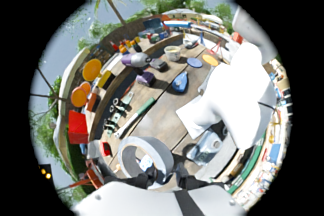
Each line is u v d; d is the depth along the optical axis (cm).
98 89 56.8
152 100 39.3
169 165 8.7
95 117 42.9
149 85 41.6
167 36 46.1
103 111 50.3
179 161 31.7
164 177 6.8
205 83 35.4
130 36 226.6
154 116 40.0
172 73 42.8
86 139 53.3
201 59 40.1
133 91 47.1
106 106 50.9
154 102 42.2
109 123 40.4
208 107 11.6
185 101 37.5
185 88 38.9
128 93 48.0
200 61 40.0
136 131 40.8
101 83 39.9
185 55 44.1
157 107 40.6
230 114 6.2
